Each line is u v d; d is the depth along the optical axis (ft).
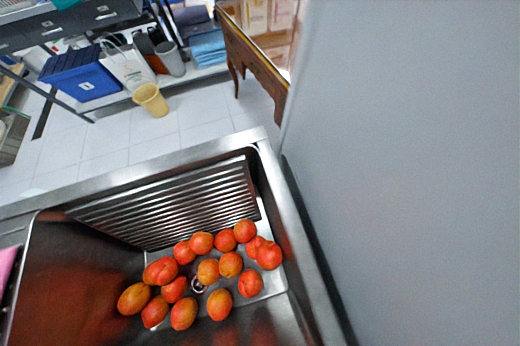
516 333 0.166
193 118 4.811
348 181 0.443
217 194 1.206
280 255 1.187
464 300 0.216
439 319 0.263
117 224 1.145
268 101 4.941
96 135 4.774
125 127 4.830
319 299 0.660
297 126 0.692
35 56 5.918
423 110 0.209
